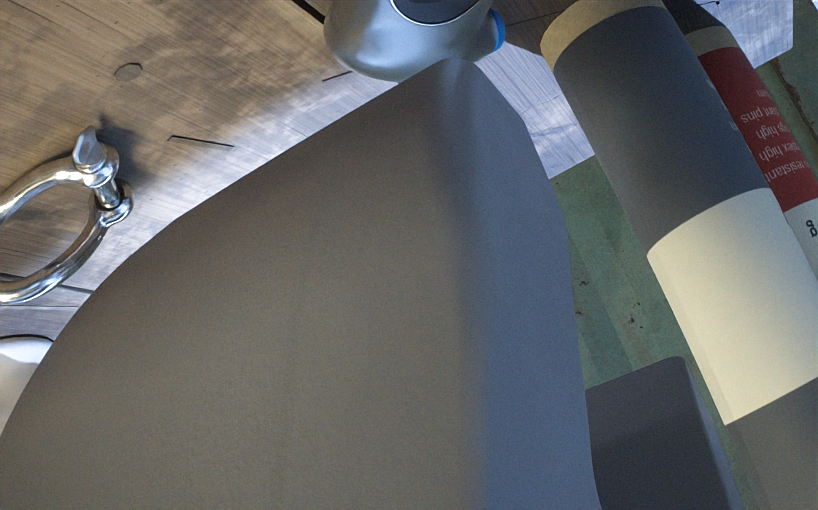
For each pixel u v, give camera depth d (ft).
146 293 0.367
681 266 1.001
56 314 1.303
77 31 0.759
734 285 0.959
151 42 0.825
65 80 0.816
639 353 6.167
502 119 0.372
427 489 0.204
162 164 1.046
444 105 0.323
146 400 0.306
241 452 0.255
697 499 0.394
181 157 1.050
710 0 1.203
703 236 0.980
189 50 0.864
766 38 1.410
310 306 0.276
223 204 0.401
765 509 0.955
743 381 0.951
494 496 0.198
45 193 0.986
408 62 0.857
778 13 1.331
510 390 0.225
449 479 0.202
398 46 0.831
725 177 0.986
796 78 5.857
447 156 0.287
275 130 1.086
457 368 0.222
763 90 1.270
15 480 0.340
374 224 0.282
